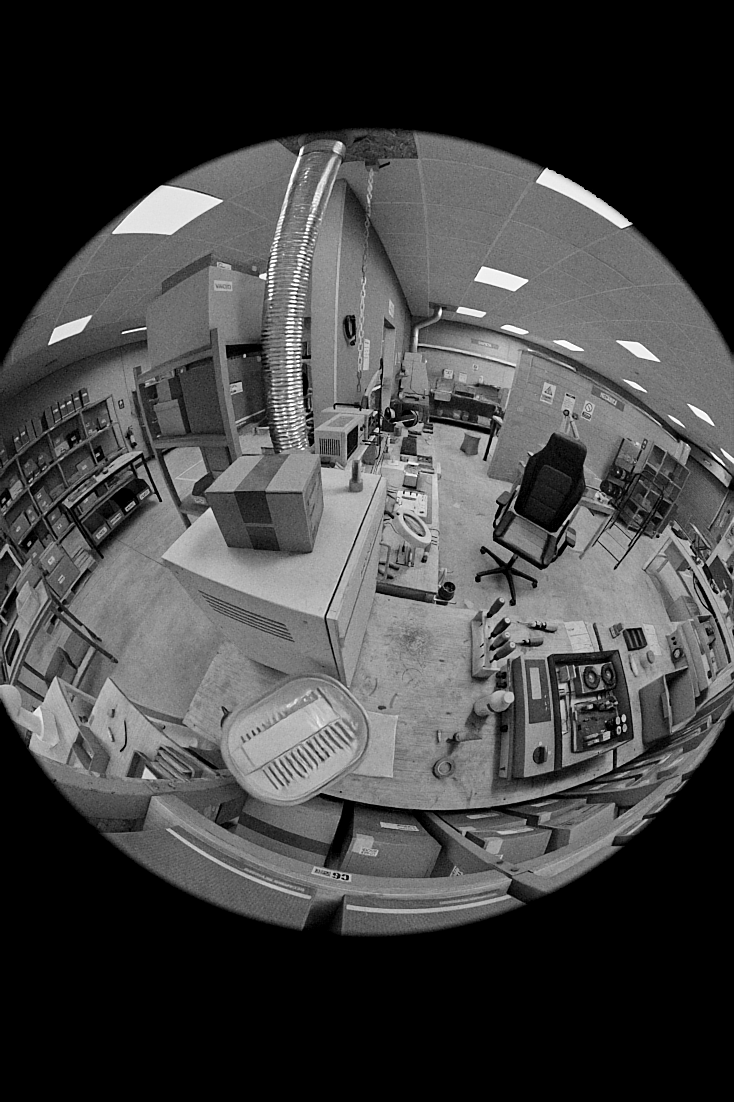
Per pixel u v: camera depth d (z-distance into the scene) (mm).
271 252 435
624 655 577
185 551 333
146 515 2421
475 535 2417
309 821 264
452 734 501
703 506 2211
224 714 459
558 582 1917
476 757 435
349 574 329
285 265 482
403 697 599
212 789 199
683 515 3251
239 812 446
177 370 3768
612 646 630
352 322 1226
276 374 824
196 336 562
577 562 2134
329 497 469
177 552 329
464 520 2610
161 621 1393
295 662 479
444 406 6047
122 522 2277
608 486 2643
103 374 1959
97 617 1200
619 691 393
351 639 440
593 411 2261
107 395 2293
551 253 561
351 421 1000
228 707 514
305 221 334
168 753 272
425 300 3085
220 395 729
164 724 817
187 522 1379
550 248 504
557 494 1512
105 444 2677
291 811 280
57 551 1034
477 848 119
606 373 3277
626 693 356
